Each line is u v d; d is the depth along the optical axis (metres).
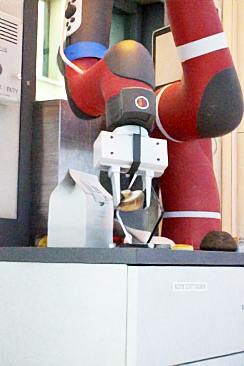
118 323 1.273
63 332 1.332
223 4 2.488
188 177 1.814
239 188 2.427
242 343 1.582
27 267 1.388
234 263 1.565
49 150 1.647
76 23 1.562
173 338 1.352
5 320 1.404
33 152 1.670
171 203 1.821
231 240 1.639
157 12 2.190
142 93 1.329
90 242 1.426
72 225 1.421
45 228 1.633
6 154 1.612
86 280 1.316
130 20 2.237
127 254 1.272
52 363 1.338
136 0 2.191
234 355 1.549
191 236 1.788
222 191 2.428
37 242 1.476
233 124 1.661
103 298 1.294
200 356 1.431
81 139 1.699
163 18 2.171
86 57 1.532
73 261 1.329
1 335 1.406
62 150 1.641
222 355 1.537
